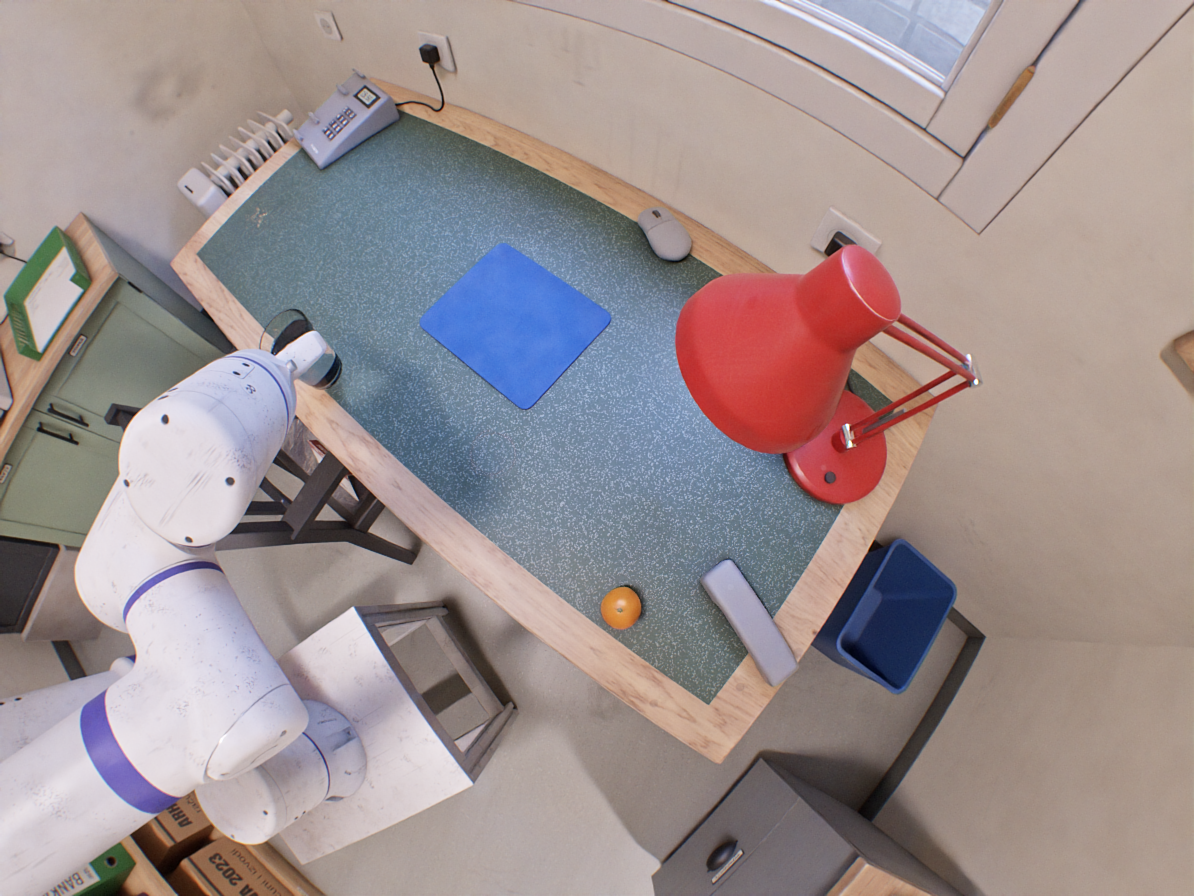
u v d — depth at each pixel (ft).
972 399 2.106
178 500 0.792
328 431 2.291
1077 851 1.565
